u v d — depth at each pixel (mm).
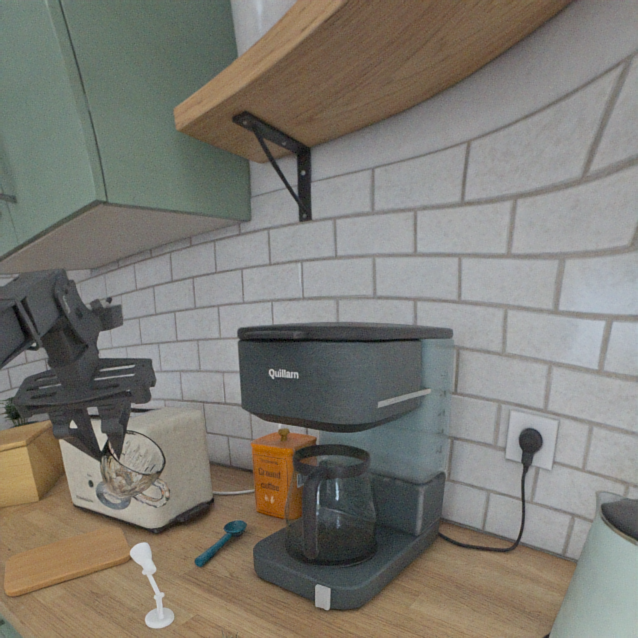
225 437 1043
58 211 563
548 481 637
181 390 1066
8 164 588
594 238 446
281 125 527
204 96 481
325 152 588
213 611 593
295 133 549
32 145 535
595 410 539
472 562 671
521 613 558
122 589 646
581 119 419
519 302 537
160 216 627
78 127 468
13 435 973
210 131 533
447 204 526
